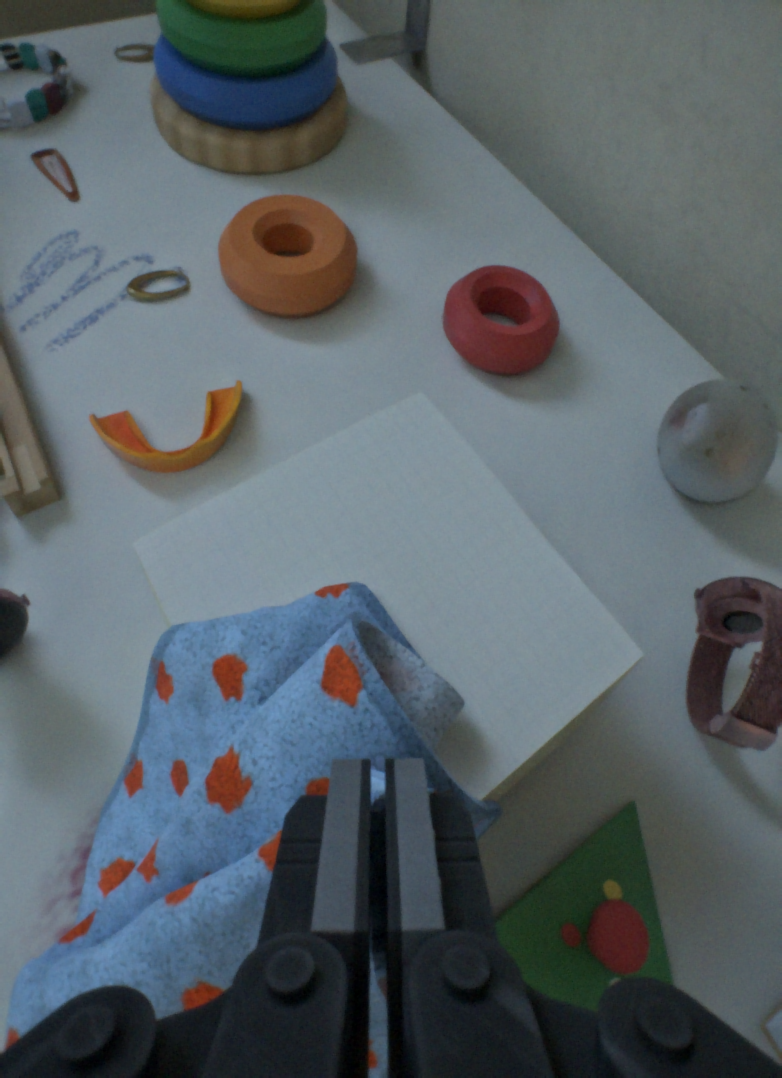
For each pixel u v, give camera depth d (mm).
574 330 305
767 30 257
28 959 163
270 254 281
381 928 96
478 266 324
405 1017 66
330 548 170
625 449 269
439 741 146
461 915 79
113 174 336
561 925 172
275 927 77
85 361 268
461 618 163
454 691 139
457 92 429
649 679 217
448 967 63
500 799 193
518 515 182
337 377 276
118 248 306
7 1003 158
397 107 398
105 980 118
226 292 297
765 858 191
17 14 691
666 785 199
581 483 258
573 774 198
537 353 273
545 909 173
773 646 174
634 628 226
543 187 392
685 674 219
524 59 370
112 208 322
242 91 323
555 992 164
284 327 289
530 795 194
